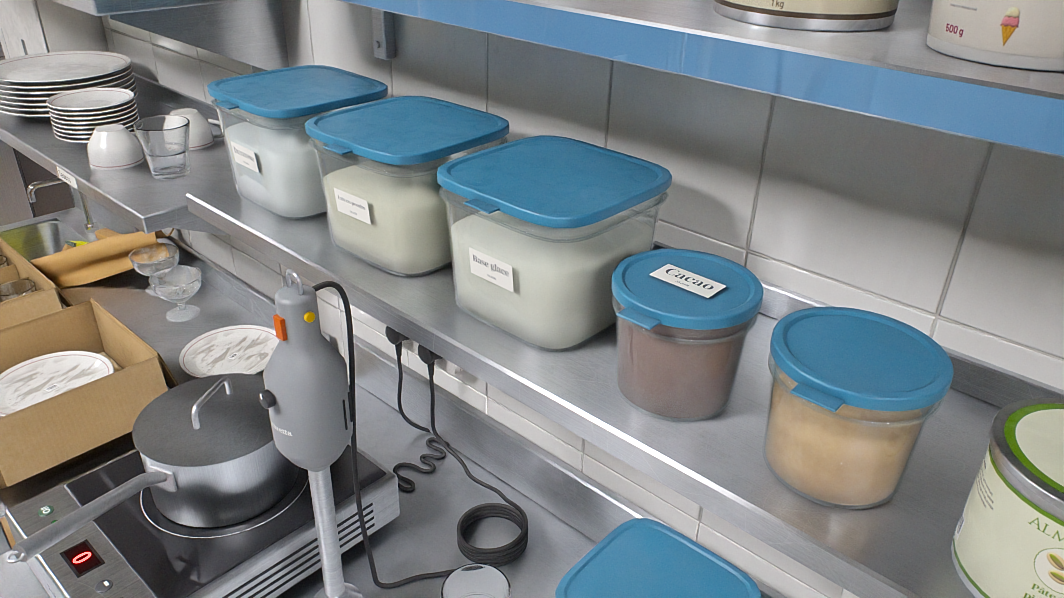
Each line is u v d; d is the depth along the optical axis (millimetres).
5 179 3140
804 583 991
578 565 954
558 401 732
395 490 1178
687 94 861
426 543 1182
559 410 735
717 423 706
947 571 565
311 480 932
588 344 815
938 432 704
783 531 603
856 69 449
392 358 1430
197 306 1769
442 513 1236
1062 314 687
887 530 598
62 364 1458
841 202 786
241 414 1080
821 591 974
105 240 1806
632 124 924
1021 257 693
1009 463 501
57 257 1806
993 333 731
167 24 1193
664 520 1123
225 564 1010
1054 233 670
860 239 786
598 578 941
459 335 823
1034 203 672
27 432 1242
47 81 1532
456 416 1329
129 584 983
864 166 758
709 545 1079
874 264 785
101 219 2217
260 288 1753
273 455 1069
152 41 1691
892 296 784
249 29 1290
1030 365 719
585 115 966
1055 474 492
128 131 1398
